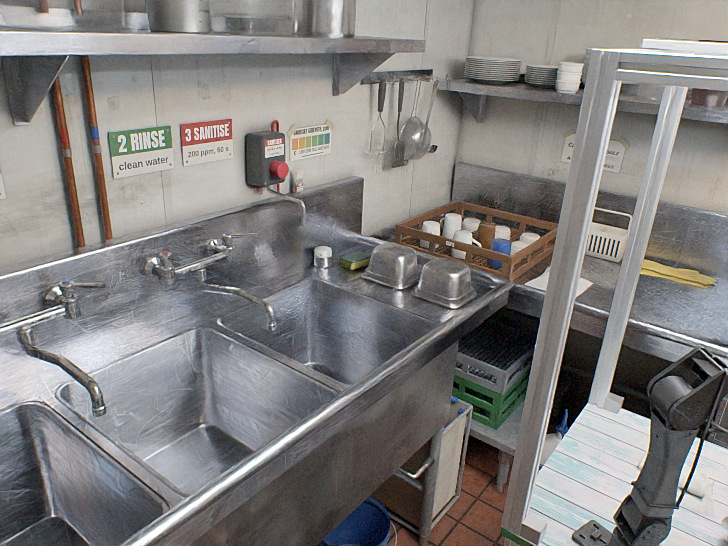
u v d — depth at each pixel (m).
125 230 1.464
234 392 1.581
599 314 1.761
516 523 1.164
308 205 1.918
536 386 1.047
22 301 1.256
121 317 1.466
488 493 2.287
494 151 2.627
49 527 1.333
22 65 1.125
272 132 1.706
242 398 1.565
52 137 1.260
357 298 1.818
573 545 1.157
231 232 1.681
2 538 1.285
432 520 2.149
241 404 1.577
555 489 1.296
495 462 2.454
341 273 1.956
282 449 1.094
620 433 1.491
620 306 1.481
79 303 1.293
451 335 1.605
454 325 1.578
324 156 1.992
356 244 2.202
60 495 1.326
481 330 2.641
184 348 1.553
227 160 1.661
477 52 2.541
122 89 1.355
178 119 1.496
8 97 1.171
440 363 1.604
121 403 1.439
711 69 0.754
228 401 1.613
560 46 2.324
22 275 1.241
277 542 1.194
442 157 2.645
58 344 1.351
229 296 1.747
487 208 2.548
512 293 1.934
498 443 2.198
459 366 2.340
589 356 2.635
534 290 1.876
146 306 1.517
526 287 1.892
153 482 1.044
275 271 1.880
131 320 1.492
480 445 2.550
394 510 2.149
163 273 1.448
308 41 1.371
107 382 1.389
